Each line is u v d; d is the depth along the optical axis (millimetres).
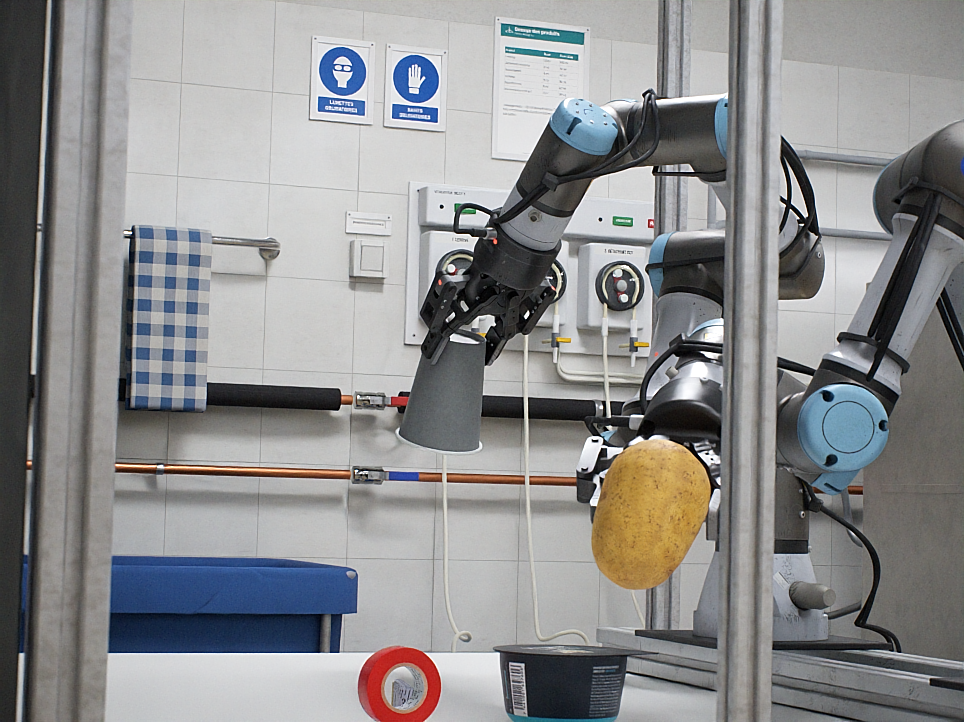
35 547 837
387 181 4511
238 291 4377
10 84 909
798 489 1939
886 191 1601
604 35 4720
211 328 4351
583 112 1901
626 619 4660
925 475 4139
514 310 2025
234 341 4368
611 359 4682
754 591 979
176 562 4230
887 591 4249
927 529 4123
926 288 1491
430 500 4507
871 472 4329
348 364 4456
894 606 4221
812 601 1890
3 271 885
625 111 1963
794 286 2055
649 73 4757
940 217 1486
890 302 1473
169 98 4346
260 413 4380
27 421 832
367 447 4461
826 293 4894
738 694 968
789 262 2047
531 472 4596
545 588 4593
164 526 4292
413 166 4535
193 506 4317
